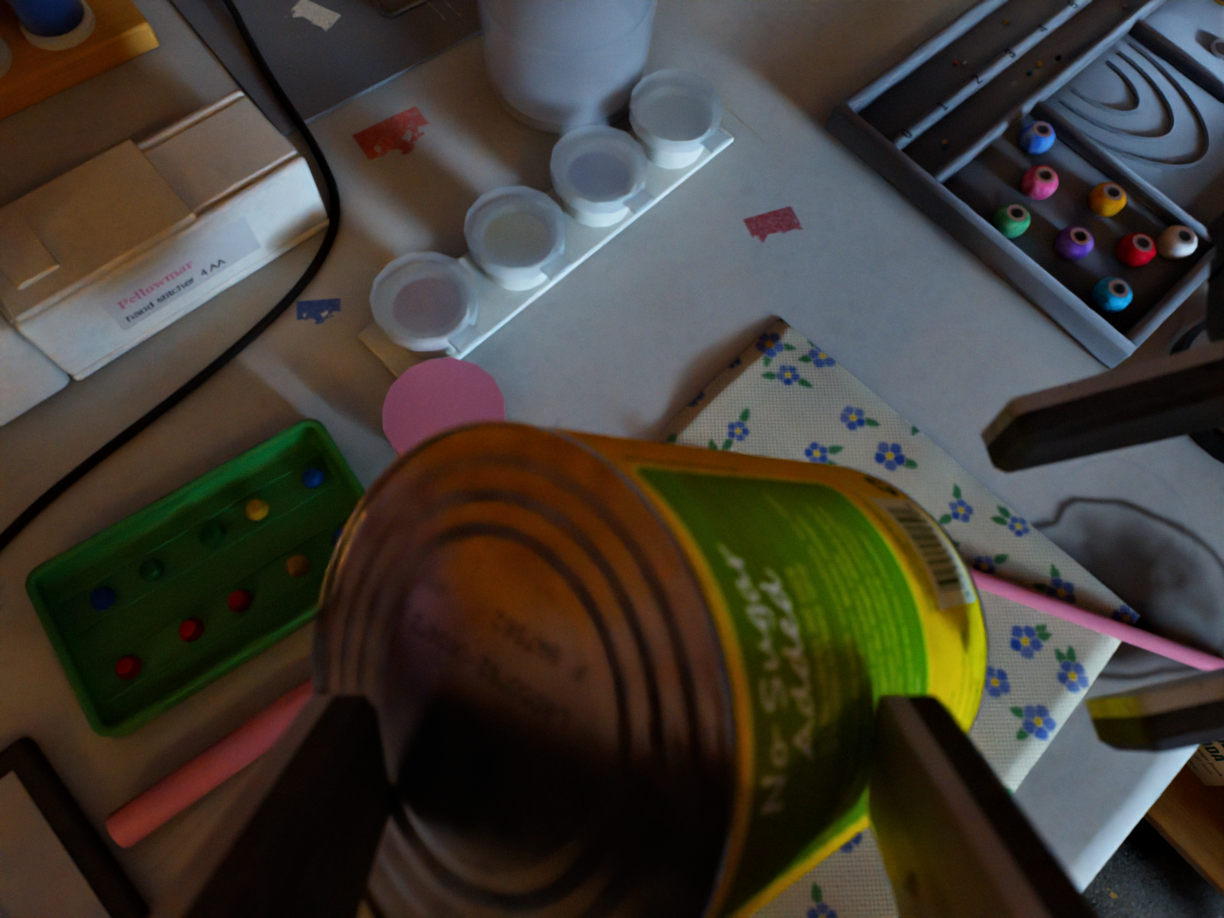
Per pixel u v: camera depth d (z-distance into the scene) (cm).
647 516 9.5
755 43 36.8
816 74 36.4
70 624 25.7
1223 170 35.2
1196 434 30.7
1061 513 29.5
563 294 31.5
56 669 25.6
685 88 33.0
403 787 11.7
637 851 9.3
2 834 23.3
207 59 34.5
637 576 9.5
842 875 24.7
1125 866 94.9
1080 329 31.7
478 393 28.2
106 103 33.4
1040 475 30.1
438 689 11.4
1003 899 7.6
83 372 28.8
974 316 32.3
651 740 9.3
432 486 11.8
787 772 9.6
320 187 32.6
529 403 29.8
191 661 25.6
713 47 36.5
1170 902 93.8
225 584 26.5
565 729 10.0
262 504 27.2
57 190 27.1
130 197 27.2
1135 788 26.4
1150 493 30.1
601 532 9.9
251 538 27.1
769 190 33.9
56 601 25.9
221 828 8.6
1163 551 29.2
